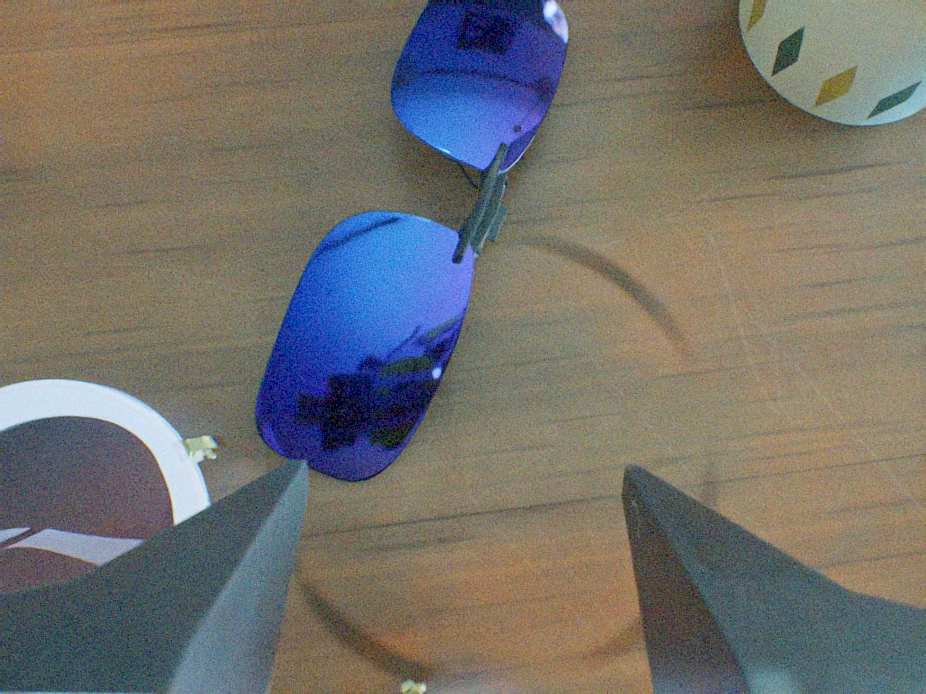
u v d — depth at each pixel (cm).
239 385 18.8
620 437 18.9
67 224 19.5
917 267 20.1
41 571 15.9
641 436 18.9
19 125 20.0
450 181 20.1
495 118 18.8
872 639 7.8
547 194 20.1
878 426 19.2
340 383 17.9
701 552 9.7
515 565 18.2
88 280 19.2
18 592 8.4
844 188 20.5
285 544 11.4
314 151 20.2
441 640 17.8
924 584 18.4
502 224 19.9
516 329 19.4
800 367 19.4
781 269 19.9
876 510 18.7
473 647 17.8
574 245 19.8
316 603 17.8
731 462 18.9
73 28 20.6
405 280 17.9
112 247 19.4
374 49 20.8
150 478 16.3
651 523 10.9
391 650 17.7
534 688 17.6
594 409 19.0
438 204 20.0
